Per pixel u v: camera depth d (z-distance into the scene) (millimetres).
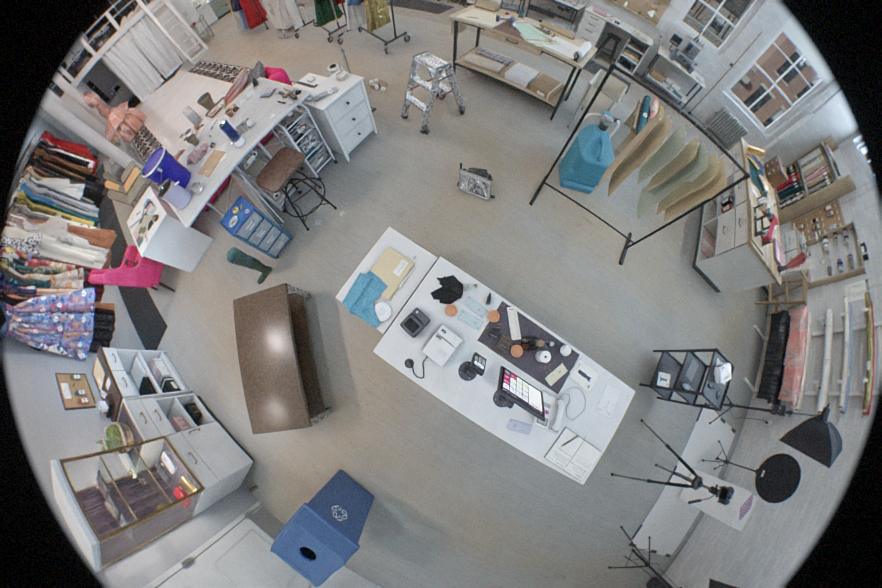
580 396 1399
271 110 1643
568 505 1874
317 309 2239
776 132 1915
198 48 3716
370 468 1951
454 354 1448
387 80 2915
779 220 2325
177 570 630
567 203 2512
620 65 3139
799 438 720
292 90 1666
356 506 1606
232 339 2157
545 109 2830
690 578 1202
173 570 606
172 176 1309
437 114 2754
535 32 2009
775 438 1383
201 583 687
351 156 2604
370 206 2464
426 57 2027
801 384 1265
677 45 2155
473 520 1855
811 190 1517
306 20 3571
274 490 1853
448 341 1342
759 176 1683
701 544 1440
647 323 2251
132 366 1636
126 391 1223
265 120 1616
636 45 2688
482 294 1523
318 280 2297
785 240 1962
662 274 2369
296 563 1054
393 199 2482
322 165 2435
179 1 2570
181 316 2187
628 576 1605
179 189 1335
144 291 2232
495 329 1480
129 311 2166
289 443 1970
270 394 1653
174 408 1656
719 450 1911
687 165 1250
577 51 1739
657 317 2265
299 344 2011
